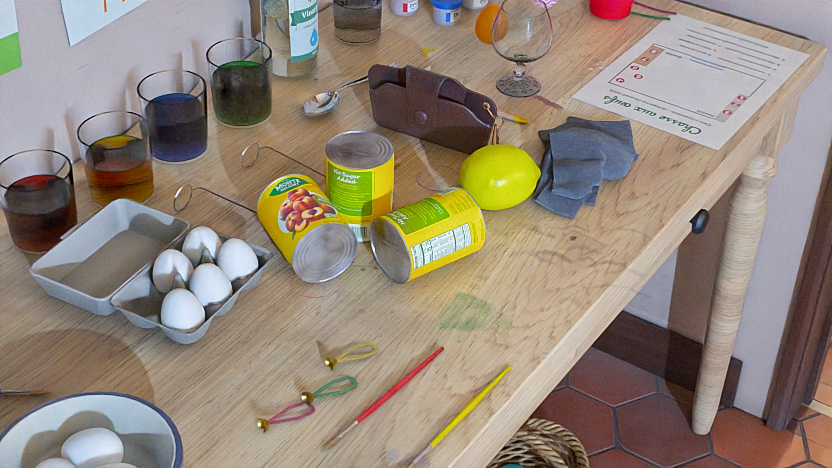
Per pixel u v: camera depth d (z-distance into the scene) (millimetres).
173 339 1310
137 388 1271
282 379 1285
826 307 2189
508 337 1340
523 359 1314
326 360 1300
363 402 1261
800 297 2110
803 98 1946
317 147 1614
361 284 1403
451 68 1774
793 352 2174
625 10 1882
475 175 1474
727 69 1782
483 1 1902
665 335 2323
